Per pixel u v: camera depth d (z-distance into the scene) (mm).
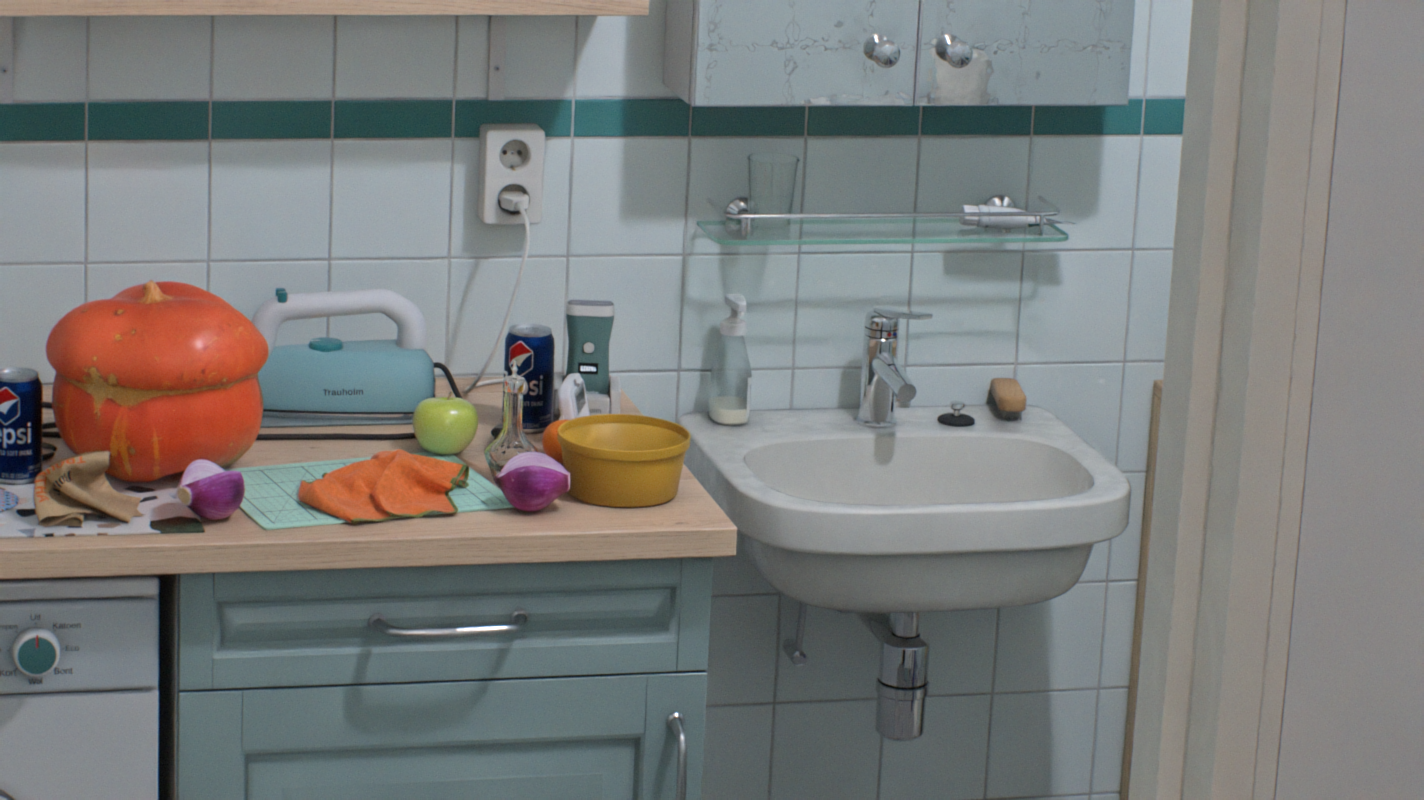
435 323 4838
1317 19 2105
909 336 5002
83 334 4286
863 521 4572
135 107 4670
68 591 4183
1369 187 2139
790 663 5082
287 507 4295
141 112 4674
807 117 4890
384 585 4269
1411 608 2216
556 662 4344
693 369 4941
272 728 4280
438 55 4748
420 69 4747
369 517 4266
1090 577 5158
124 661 4218
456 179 4795
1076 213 5014
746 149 4879
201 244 4736
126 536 4176
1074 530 4648
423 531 4246
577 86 4802
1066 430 4944
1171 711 2247
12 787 4228
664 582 4351
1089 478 4779
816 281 4950
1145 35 4973
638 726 4390
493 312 4853
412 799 4346
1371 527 2196
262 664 4258
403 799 4343
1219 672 2200
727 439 4829
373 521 4271
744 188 4892
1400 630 2218
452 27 4743
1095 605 5171
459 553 4242
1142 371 5097
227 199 4729
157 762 4265
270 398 4627
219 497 4212
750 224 4783
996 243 4997
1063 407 5082
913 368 5015
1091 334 5065
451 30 4744
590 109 4814
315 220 4764
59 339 4309
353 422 4626
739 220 4881
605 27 4791
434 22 4735
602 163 4837
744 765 5104
